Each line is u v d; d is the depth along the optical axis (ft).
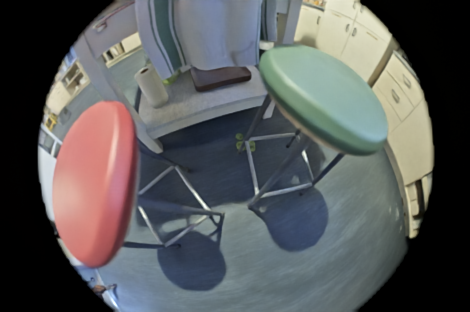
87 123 0.427
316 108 0.474
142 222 2.024
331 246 1.841
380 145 0.439
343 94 0.499
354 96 0.503
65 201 0.235
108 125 0.419
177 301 1.341
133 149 0.459
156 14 0.483
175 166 1.869
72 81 3.912
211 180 2.424
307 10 2.914
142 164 2.516
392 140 2.265
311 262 1.747
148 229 1.980
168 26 0.663
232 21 0.766
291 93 0.522
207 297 1.468
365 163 2.578
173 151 2.649
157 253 1.797
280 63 0.586
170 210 0.838
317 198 2.277
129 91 3.641
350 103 0.479
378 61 1.733
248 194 2.330
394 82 1.463
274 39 1.152
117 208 0.329
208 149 2.675
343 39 2.516
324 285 1.440
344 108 0.464
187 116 2.077
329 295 1.262
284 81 0.536
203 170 2.498
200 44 0.882
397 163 2.186
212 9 0.610
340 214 2.107
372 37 1.327
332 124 0.459
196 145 2.709
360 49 2.139
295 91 0.509
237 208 2.229
